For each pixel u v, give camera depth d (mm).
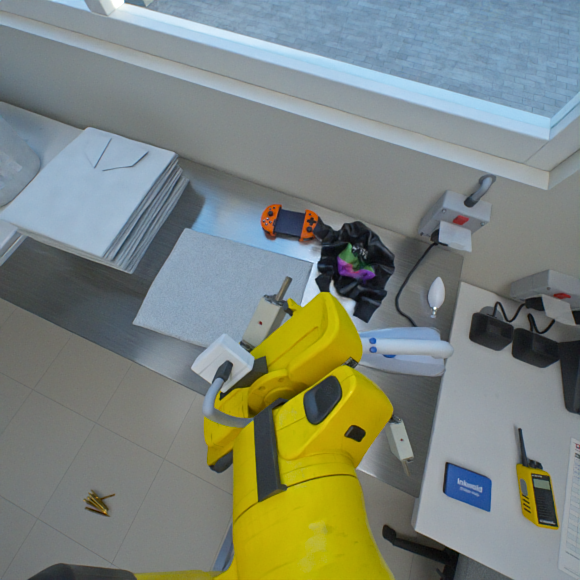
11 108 811
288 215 644
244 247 624
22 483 1150
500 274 659
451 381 648
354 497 132
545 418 621
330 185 606
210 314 562
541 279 578
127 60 514
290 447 137
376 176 525
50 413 1251
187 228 646
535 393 640
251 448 148
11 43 597
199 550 1075
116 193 554
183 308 566
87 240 510
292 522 115
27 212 529
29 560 1058
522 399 635
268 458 133
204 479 1163
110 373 1319
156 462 1184
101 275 602
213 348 173
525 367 662
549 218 454
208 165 738
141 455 1193
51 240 553
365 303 546
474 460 588
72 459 1184
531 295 612
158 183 592
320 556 105
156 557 1066
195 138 647
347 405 141
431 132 439
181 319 557
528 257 563
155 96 568
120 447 1204
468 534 540
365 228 583
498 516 552
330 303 217
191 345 547
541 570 521
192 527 1102
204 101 525
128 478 1161
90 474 1165
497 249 579
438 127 427
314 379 202
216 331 548
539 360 639
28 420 1239
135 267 606
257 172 674
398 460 477
